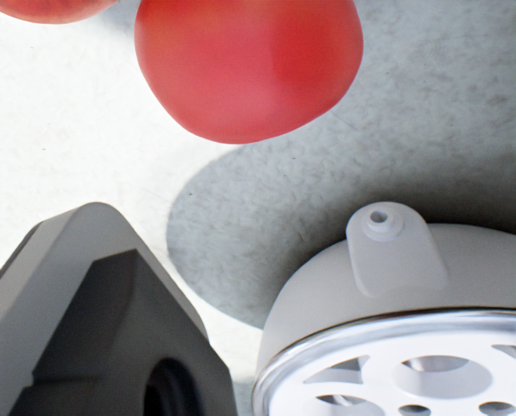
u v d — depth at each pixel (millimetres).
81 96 211
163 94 128
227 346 302
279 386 194
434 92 177
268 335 206
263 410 213
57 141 229
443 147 190
